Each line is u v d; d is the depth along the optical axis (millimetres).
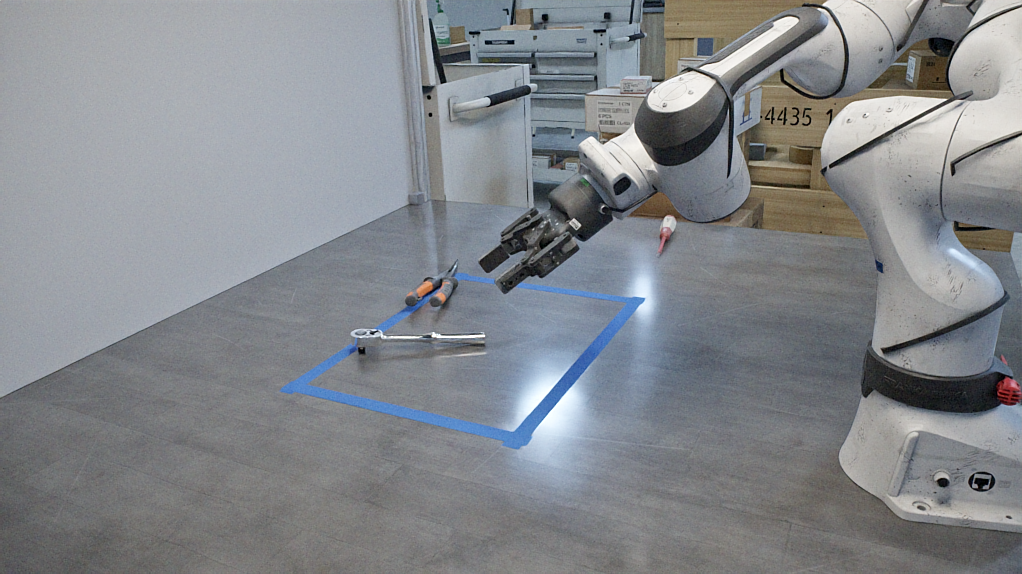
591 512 779
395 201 1874
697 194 859
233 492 837
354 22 1649
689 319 1206
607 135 2071
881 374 757
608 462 859
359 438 929
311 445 919
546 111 4264
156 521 795
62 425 986
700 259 1458
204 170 1339
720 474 828
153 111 1230
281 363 1127
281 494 830
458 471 856
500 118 2305
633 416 947
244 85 1396
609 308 1261
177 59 1258
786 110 2225
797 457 850
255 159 1444
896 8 874
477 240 1628
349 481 847
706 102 793
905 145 681
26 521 801
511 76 2329
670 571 696
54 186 1096
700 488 807
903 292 719
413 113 1871
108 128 1162
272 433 948
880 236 722
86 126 1129
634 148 924
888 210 706
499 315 1255
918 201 688
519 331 1194
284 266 1530
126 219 1211
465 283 1397
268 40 1433
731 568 695
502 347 1144
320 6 1547
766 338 1131
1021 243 3517
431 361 1112
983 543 705
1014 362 1025
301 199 1573
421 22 1892
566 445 895
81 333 1165
